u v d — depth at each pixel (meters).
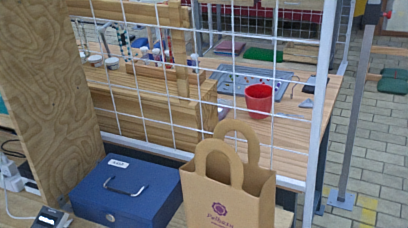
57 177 1.060
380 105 2.768
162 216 0.978
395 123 2.577
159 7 1.020
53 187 1.054
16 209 1.106
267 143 1.273
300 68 2.947
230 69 1.716
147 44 3.928
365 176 2.183
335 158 2.324
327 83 1.561
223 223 0.913
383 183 2.130
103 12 1.110
